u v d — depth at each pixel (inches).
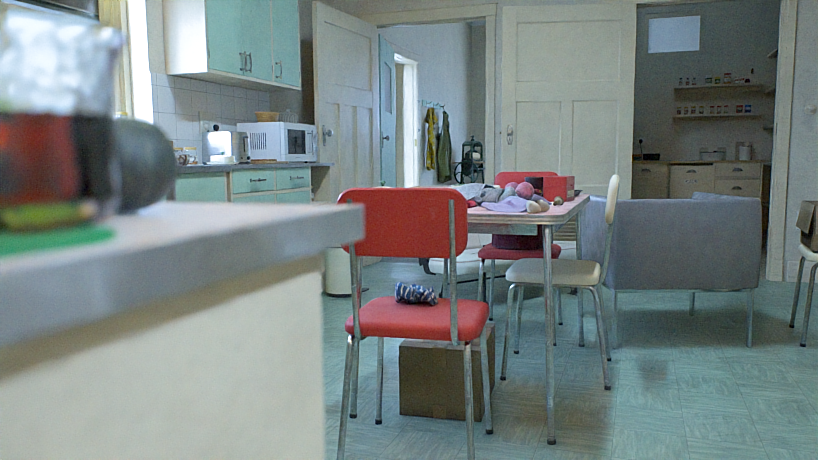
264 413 12.34
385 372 112.38
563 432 87.25
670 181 262.48
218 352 10.91
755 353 121.31
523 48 197.77
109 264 7.62
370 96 220.60
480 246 175.69
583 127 198.80
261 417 12.24
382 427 89.39
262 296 12.15
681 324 142.67
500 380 107.83
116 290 7.73
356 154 213.60
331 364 117.02
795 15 182.14
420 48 317.98
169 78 149.40
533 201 81.14
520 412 94.22
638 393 101.36
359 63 213.58
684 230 121.21
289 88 180.01
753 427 88.31
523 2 206.63
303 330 13.69
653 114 280.03
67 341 8.00
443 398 91.76
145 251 8.17
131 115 145.99
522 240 128.06
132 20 143.45
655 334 134.85
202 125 160.08
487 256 129.39
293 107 203.64
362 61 215.45
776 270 190.60
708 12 268.83
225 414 11.15
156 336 9.49
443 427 89.21
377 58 229.06
